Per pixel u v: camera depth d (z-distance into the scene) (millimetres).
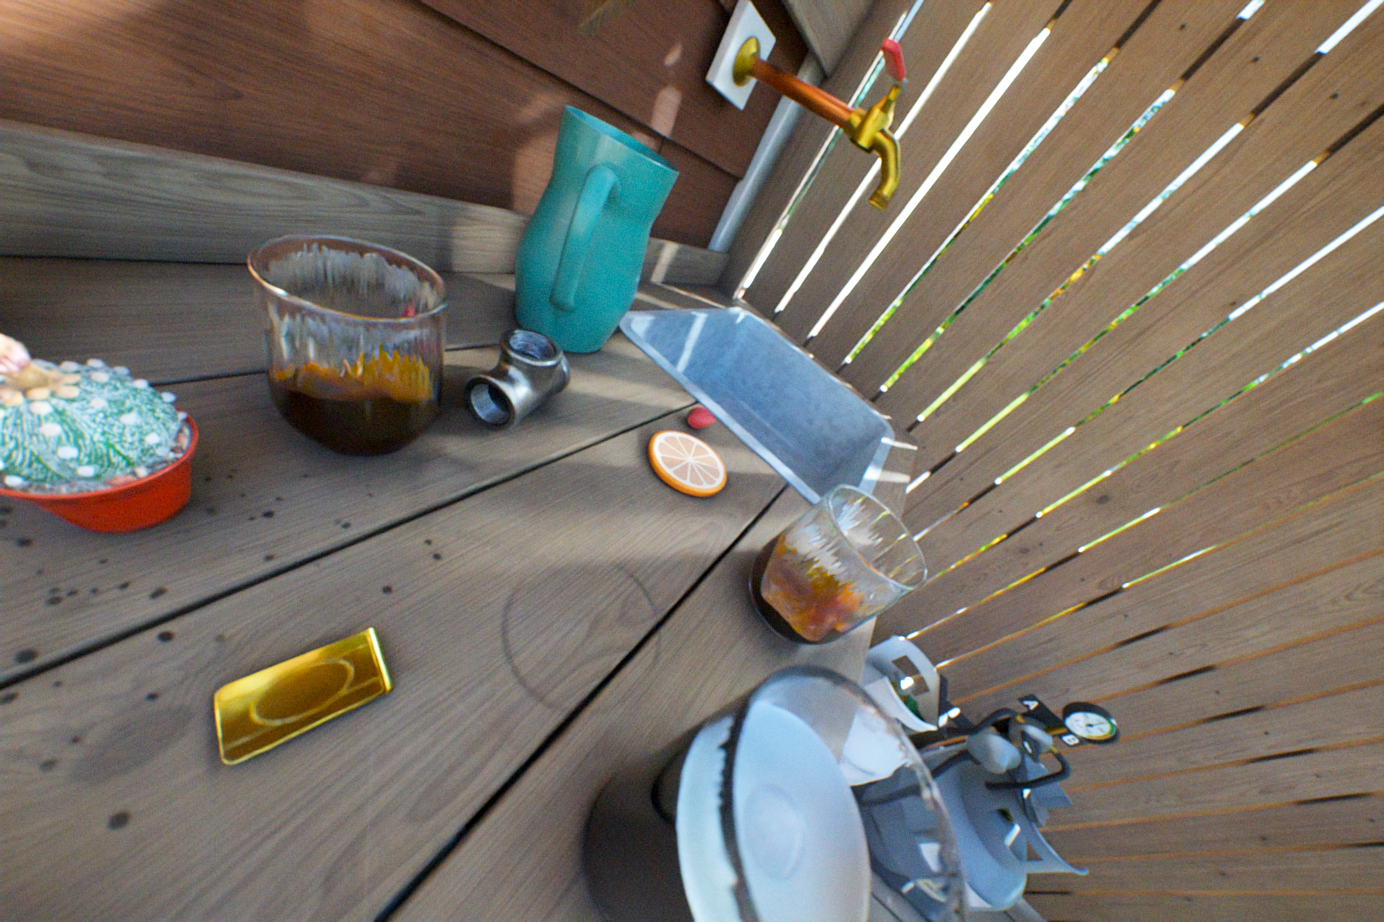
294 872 116
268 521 178
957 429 801
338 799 131
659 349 637
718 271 827
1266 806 699
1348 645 580
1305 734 638
